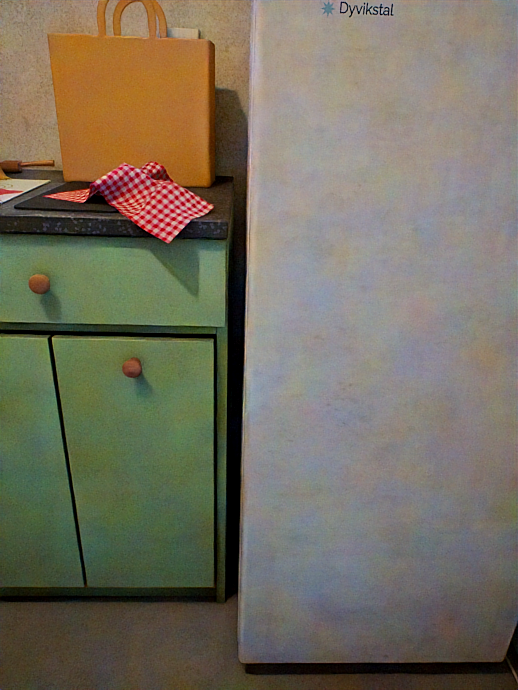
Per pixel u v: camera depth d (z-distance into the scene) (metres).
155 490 1.072
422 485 0.880
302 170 0.661
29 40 1.154
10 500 1.072
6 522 1.096
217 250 0.866
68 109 1.054
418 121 0.641
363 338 0.762
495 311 0.750
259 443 0.835
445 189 0.676
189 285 0.890
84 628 1.173
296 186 0.669
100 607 1.222
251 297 0.734
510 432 0.840
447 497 0.893
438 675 1.106
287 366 0.778
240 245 1.360
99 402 0.981
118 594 1.248
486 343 0.771
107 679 1.073
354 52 0.608
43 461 1.034
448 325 0.757
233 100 1.216
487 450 0.853
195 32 1.120
